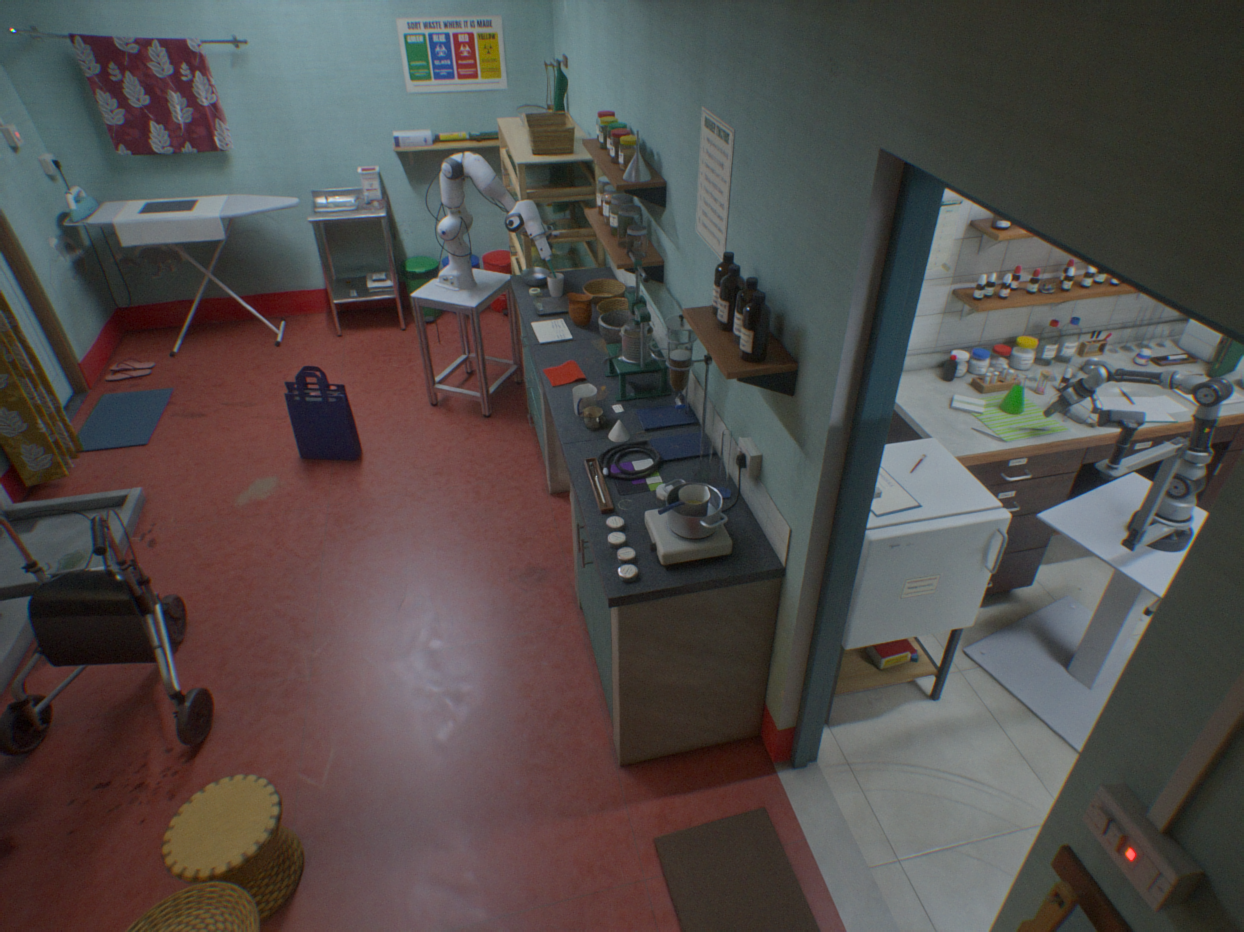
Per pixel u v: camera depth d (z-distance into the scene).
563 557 3.600
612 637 2.498
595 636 2.925
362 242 5.458
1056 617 3.305
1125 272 1.066
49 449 3.854
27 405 3.717
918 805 2.646
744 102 2.224
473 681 3.043
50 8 4.436
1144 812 1.158
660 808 2.630
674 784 2.699
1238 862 1.053
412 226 5.478
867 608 2.514
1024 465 2.901
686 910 2.364
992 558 2.522
